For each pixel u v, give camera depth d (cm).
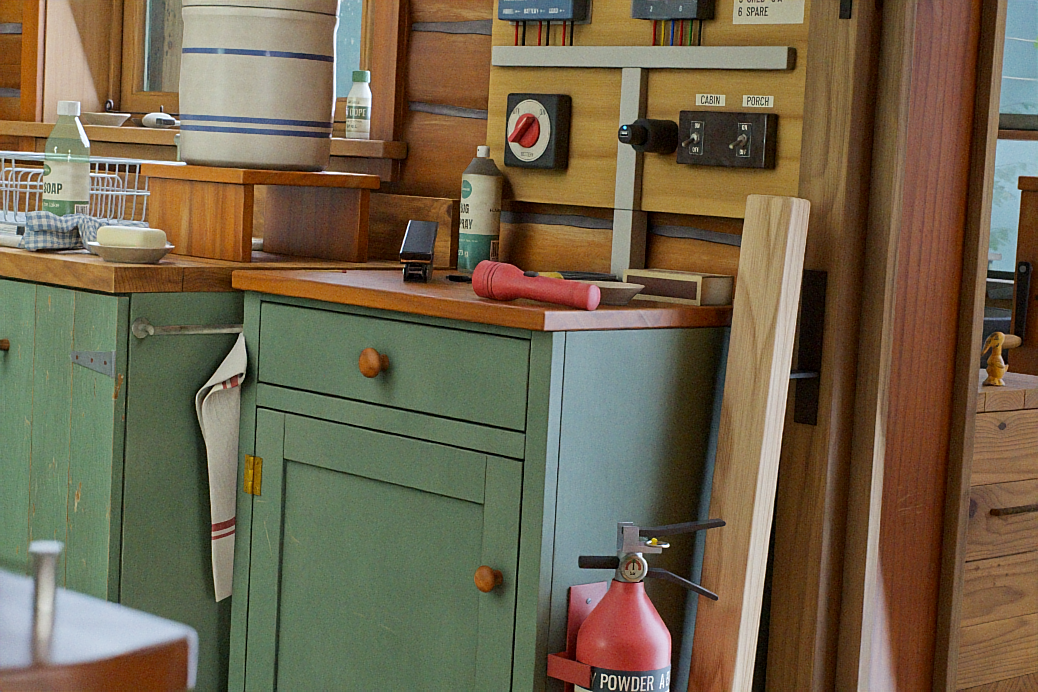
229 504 282.2
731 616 253.4
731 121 270.9
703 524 242.5
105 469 278.3
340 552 268.4
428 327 254.1
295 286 269.5
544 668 243.7
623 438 248.8
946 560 275.7
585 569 246.7
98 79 404.4
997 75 269.6
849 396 262.1
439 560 254.8
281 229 324.0
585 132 292.8
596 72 291.0
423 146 320.5
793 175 266.7
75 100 401.4
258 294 278.2
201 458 286.7
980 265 271.5
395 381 258.7
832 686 266.0
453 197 317.0
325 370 268.5
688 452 257.0
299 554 274.5
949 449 274.8
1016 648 305.6
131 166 378.4
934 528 274.3
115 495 278.2
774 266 251.9
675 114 280.7
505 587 245.6
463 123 315.3
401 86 323.1
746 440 253.4
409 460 257.3
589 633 240.1
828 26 258.4
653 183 283.9
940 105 265.4
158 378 280.5
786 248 251.3
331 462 268.2
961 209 270.9
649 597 254.9
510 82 303.3
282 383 275.0
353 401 264.8
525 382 242.2
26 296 291.3
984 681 300.8
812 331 260.9
